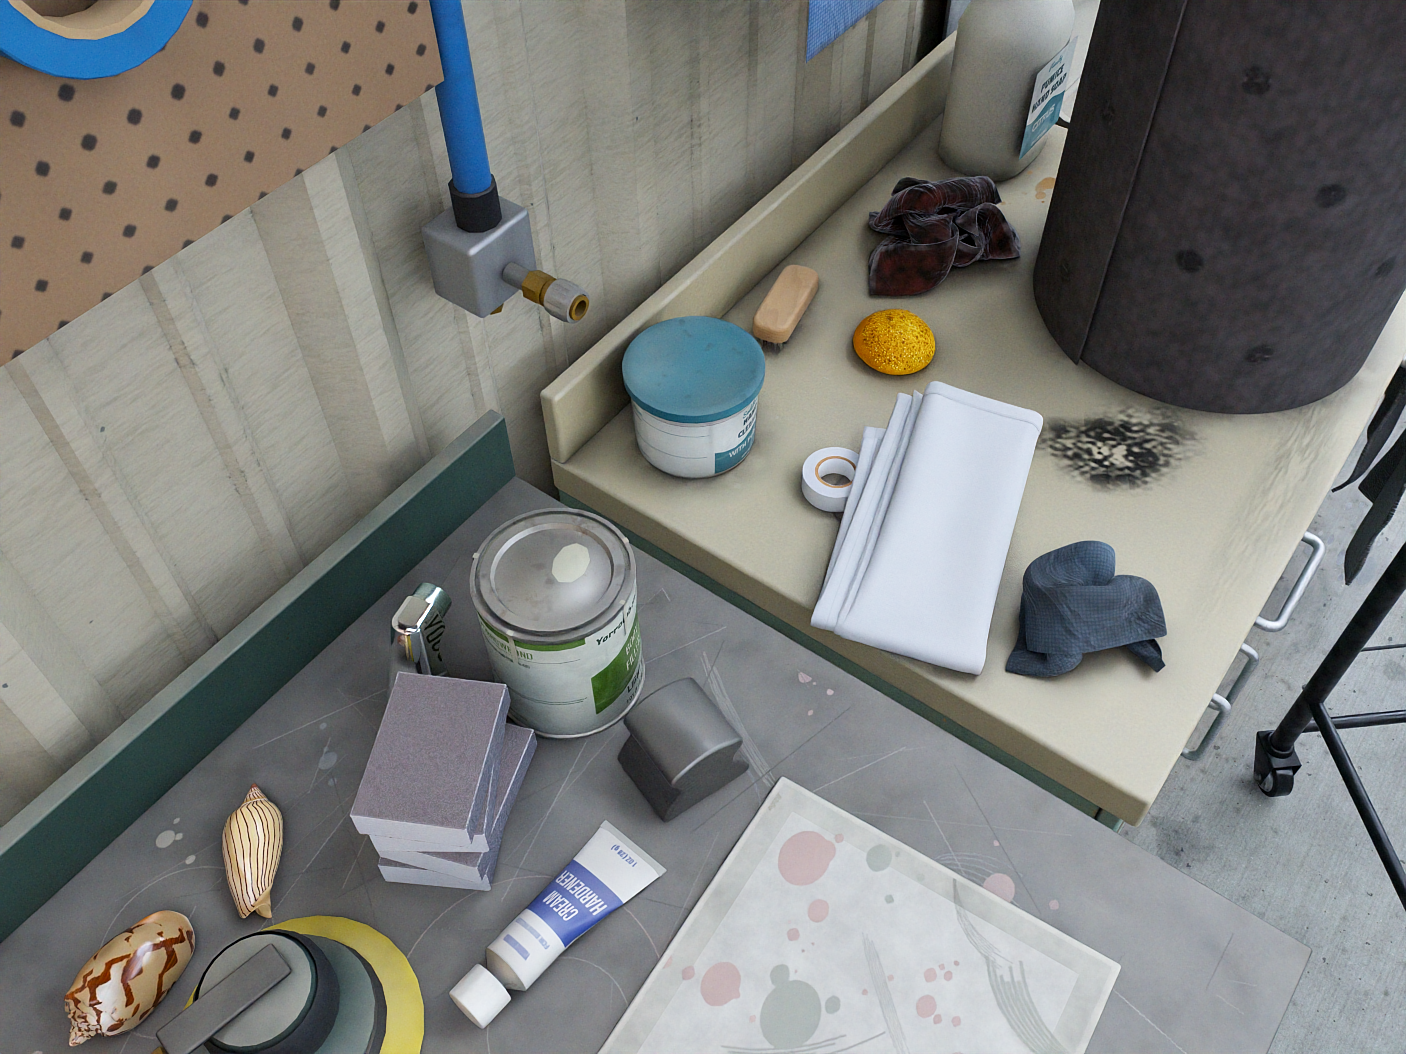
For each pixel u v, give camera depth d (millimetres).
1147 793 880
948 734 867
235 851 790
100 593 801
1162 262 1024
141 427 766
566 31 916
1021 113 1264
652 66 1023
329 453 920
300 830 829
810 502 1051
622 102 980
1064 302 1138
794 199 1207
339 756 864
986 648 958
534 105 925
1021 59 1215
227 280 767
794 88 1234
